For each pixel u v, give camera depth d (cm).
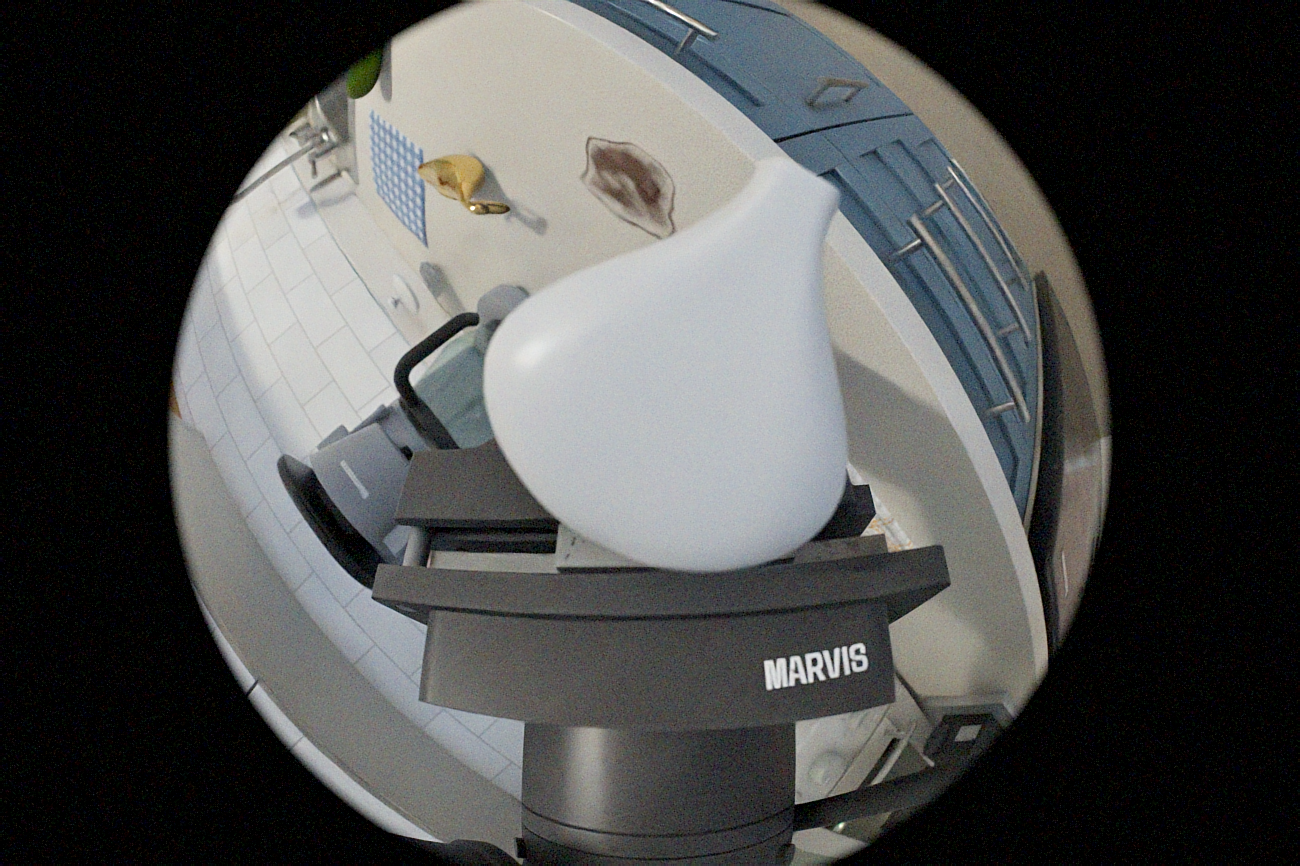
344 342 65.2
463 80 29.4
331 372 63.3
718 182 23.7
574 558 7.3
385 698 54.2
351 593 57.1
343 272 67.2
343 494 36.3
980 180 64.4
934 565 6.0
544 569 7.9
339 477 36.7
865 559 6.3
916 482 27.8
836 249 21.8
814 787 36.4
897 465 28.3
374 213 67.2
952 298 33.5
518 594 6.8
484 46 24.7
